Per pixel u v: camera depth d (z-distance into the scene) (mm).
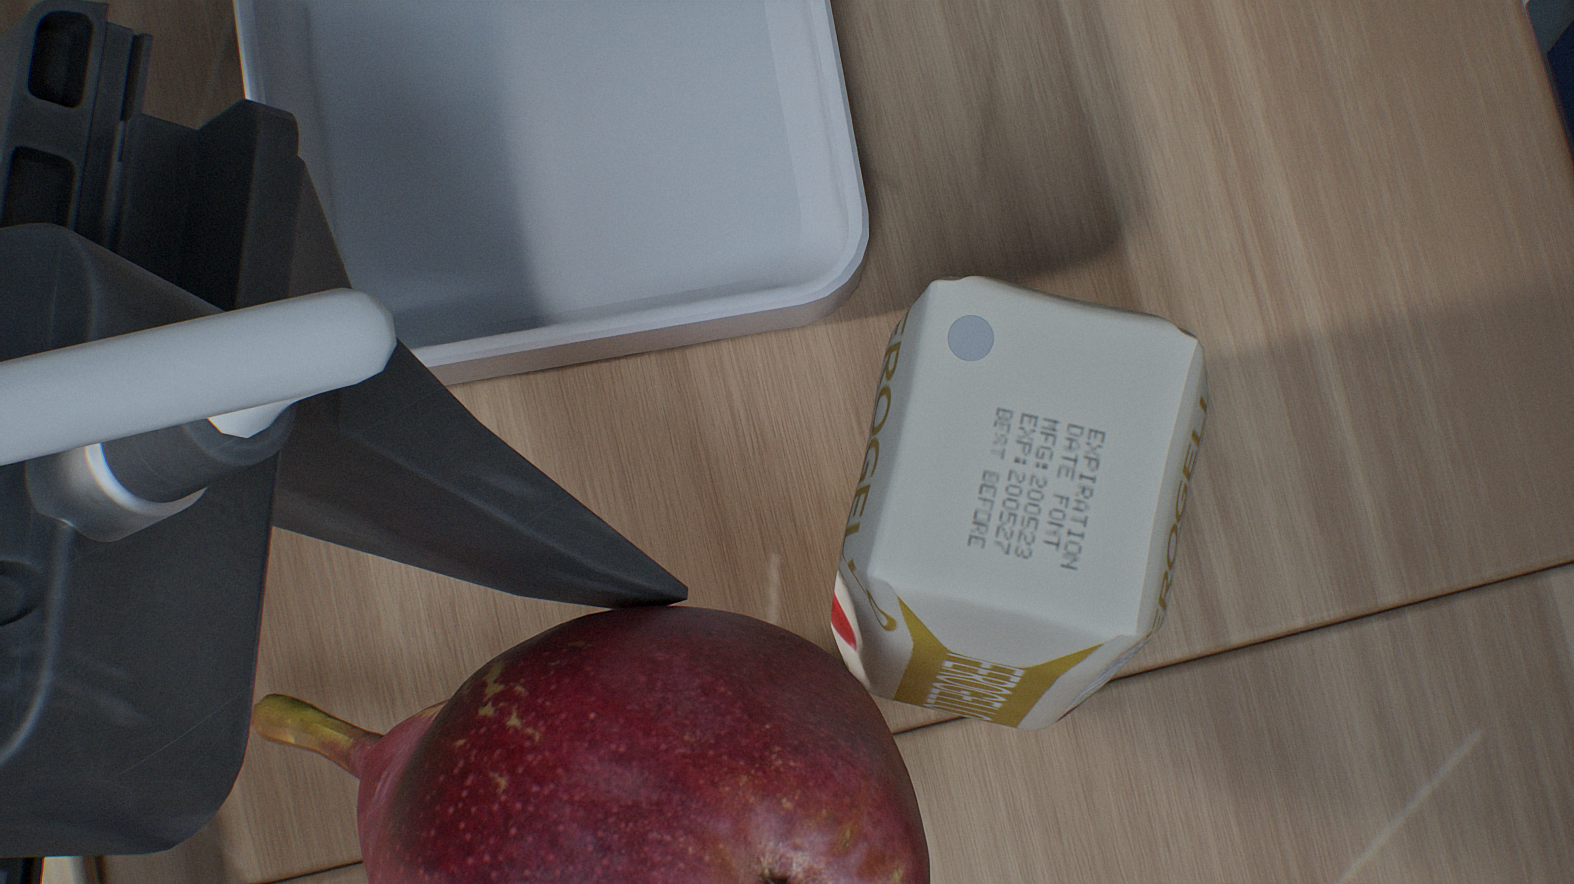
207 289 348
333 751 443
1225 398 498
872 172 504
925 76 507
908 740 488
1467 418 497
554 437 496
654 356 498
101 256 254
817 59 492
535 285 497
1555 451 497
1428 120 506
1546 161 505
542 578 394
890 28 508
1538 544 494
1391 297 501
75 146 362
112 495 237
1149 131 505
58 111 361
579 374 497
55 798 247
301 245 349
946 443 389
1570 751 488
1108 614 385
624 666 376
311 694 488
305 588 491
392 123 501
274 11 502
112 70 367
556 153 501
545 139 501
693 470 495
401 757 404
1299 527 494
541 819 364
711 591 491
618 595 398
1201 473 495
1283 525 494
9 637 244
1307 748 488
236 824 484
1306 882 484
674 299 496
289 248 346
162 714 252
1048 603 385
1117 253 502
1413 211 503
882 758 375
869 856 366
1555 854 485
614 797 363
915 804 384
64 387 200
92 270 251
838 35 508
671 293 497
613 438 496
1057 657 392
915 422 390
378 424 366
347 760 440
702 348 498
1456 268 502
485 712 377
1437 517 495
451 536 386
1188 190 504
